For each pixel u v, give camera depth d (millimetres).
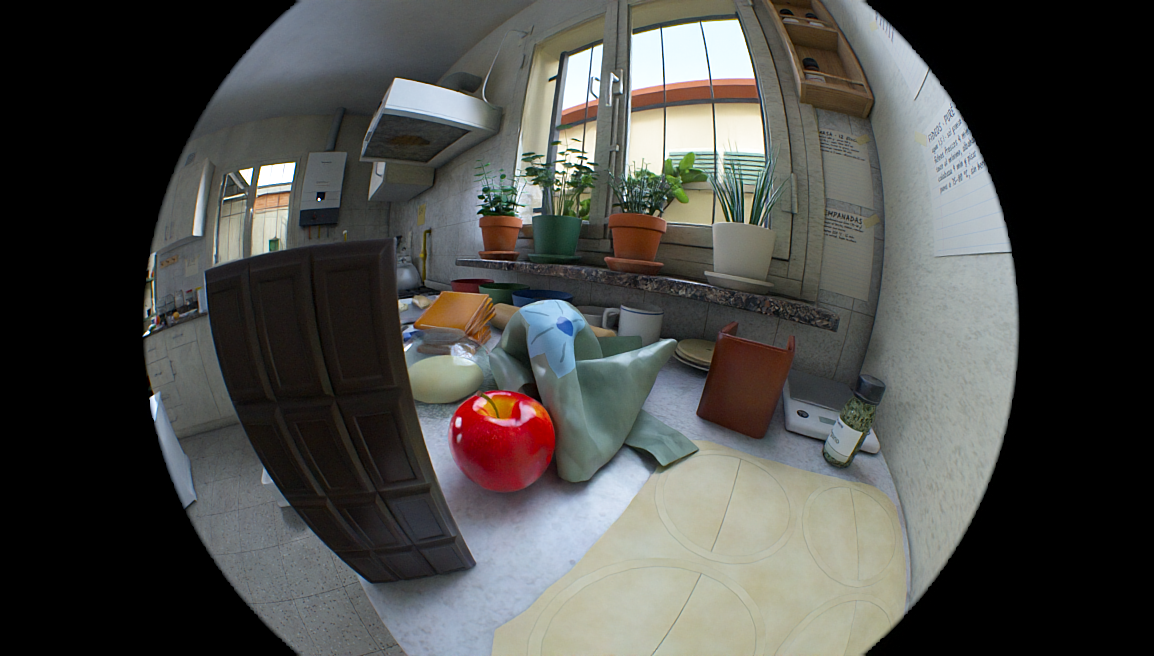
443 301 428
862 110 165
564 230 556
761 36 227
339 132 1200
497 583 95
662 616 75
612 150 537
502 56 741
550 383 200
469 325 384
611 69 479
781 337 423
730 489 168
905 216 157
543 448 157
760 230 310
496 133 813
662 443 221
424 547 79
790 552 95
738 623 58
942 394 74
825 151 279
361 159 796
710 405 270
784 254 381
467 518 137
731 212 345
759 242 318
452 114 647
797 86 240
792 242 371
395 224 1784
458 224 1067
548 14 544
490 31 754
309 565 307
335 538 53
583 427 187
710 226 464
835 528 96
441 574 88
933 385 93
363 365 56
